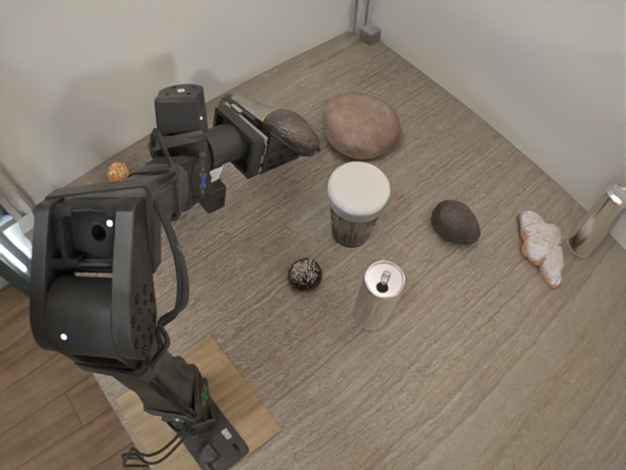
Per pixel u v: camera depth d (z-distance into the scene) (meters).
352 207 0.663
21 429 1.266
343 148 0.852
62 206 0.314
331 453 0.622
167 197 0.437
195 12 0.771
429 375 0.684
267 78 1.009
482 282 0.766
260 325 0.722
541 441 0.624
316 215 0.828
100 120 0.802
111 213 0.317
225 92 0.984
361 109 0.848
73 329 0.295
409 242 0.804
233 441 0.608
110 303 0.300
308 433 0.637
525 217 0.802
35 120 0.696
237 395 0.652
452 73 0.957
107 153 0.874
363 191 0.676
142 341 0.320
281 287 0.756
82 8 0.613
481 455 0.618
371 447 0.627
